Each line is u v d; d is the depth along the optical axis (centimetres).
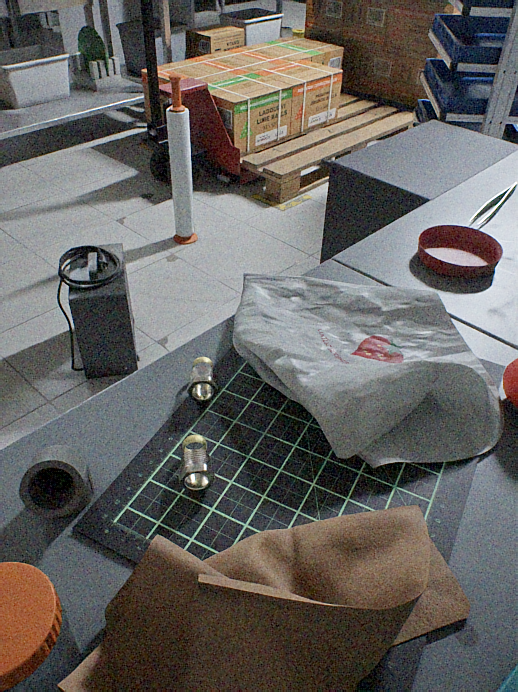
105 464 41.3
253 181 291.2
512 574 35.6
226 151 275.6
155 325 199.6
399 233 68.2
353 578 33.3
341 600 32.7
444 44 236.3
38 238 243.2
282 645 28.0
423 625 32.6
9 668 24.0
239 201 273.8
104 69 330.0
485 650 32.1
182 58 364.3
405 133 171.1
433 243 66.4
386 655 31.5
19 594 26.4
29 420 164.8
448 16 259.1
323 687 28.5
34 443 42.7
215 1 612.1
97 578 34.8
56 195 274.4
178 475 40.4
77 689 26.6
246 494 39.3
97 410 45.3
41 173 293.0
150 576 28.8
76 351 188.2
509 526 38.2
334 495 39.4
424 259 62.5
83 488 34.8
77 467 34.9
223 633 27.9
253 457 41.7
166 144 264.9
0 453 41.9
